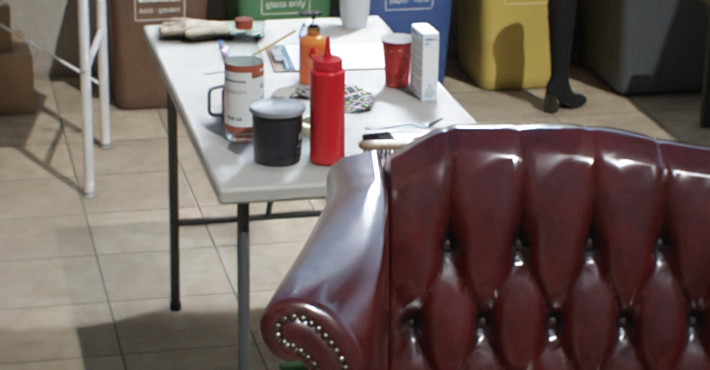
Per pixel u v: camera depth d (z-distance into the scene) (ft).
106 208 18.285
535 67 22.176
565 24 21.022
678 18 21.773
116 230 17.737
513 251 9.083
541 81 22.264
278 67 14.254
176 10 20.902
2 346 15.268
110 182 18.985
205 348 15.291
